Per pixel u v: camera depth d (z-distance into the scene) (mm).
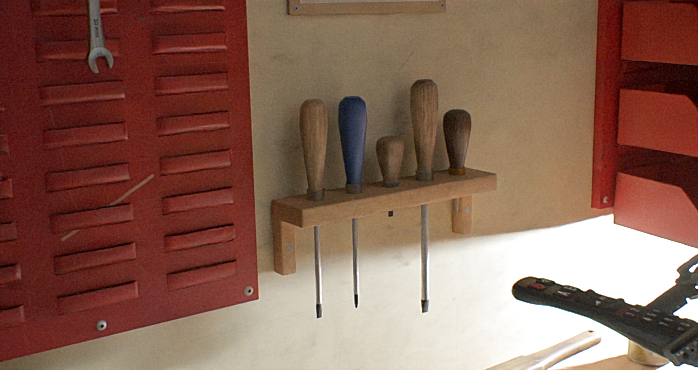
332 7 985
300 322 1032
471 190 1072
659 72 1318
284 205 962
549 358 1148
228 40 909
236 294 959
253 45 943
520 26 1163
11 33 787
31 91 804
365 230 1067
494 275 1205
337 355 1071
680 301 910
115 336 903
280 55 964
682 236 1211
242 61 921
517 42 1164
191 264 923
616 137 1284
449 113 1072
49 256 836
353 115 977
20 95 799
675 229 1218
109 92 838
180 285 913
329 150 1019
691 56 1164
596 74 1259
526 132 1199
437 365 1169
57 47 805
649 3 1203
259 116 960
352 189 999
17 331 829
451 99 1114
